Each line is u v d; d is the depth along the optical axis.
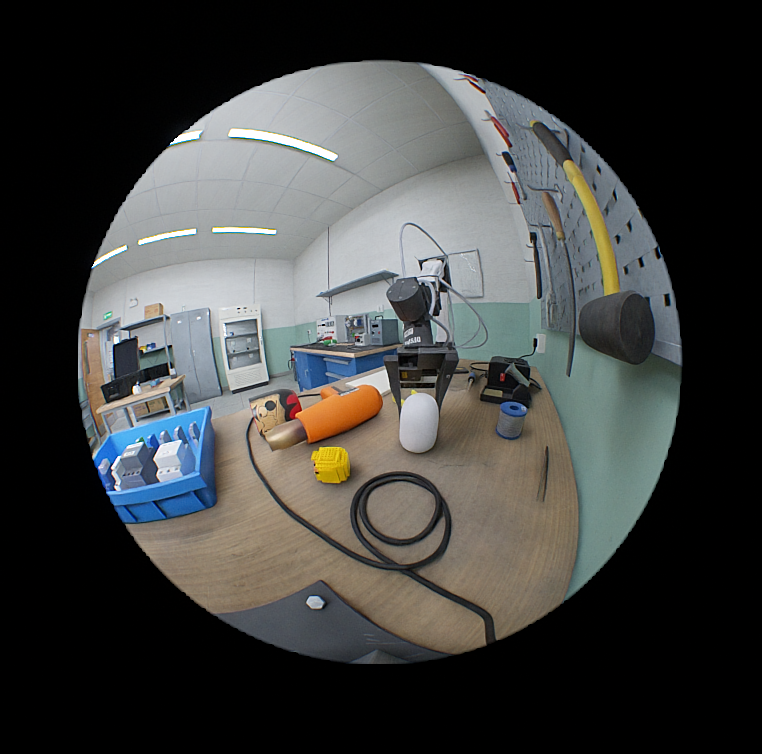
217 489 0.139
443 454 0.252
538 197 0.191
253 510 0.131
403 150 0.865
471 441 0.270
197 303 2.146
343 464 0.208
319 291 3.015
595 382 0.135
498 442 0.248
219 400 2.302
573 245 0.133
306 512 0.150
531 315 0.950
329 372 1.826
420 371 0.300
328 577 0.070
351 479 0.214
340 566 0.084
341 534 0.125
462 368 0.718
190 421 0.233
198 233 1.193
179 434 0.175
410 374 0.313
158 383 0.763
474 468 0.206
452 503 0.156
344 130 0.549
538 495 0.116
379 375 0.698
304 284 3.408
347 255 2.332
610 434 0.067
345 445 0.297
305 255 3.228
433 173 1.135
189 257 1.597
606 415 0.088
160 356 1.567
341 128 0.517
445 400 0.455
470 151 0.693
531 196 0.236
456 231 1.270
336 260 2.527
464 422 0.336
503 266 1.096
